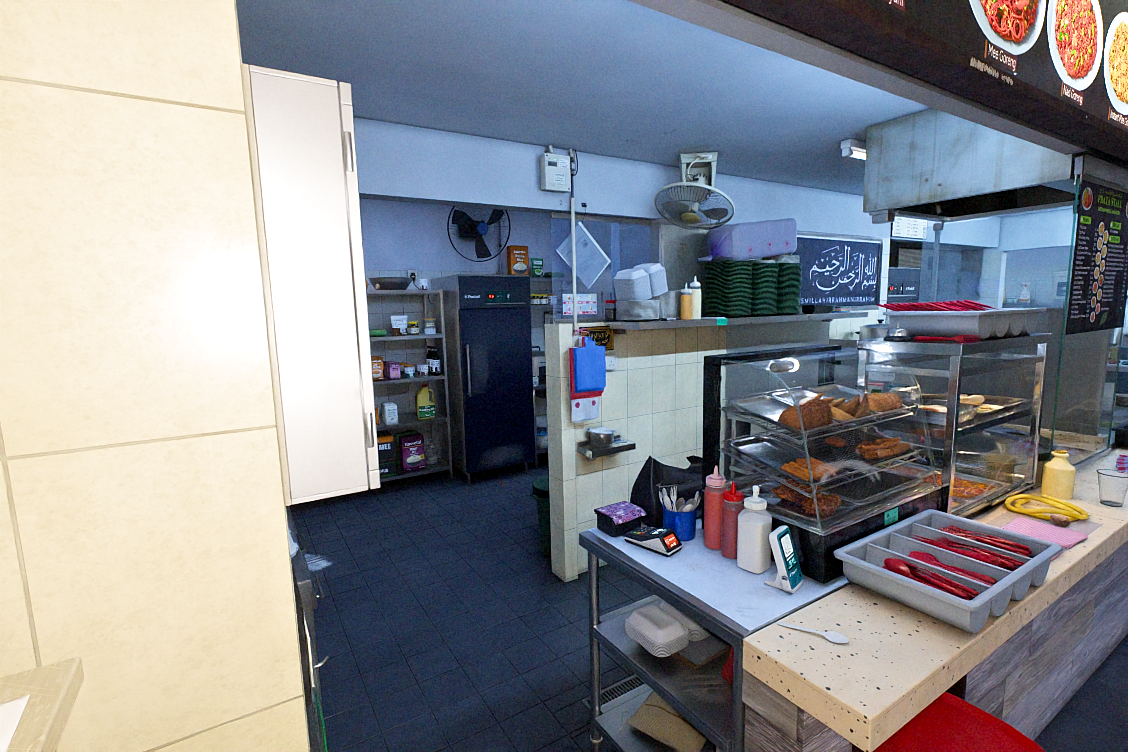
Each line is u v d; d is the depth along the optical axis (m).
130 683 0.498
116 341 0.467
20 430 0.441
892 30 0.985
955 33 1.116
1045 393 2.789
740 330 3.784
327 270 0.564
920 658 1.137
